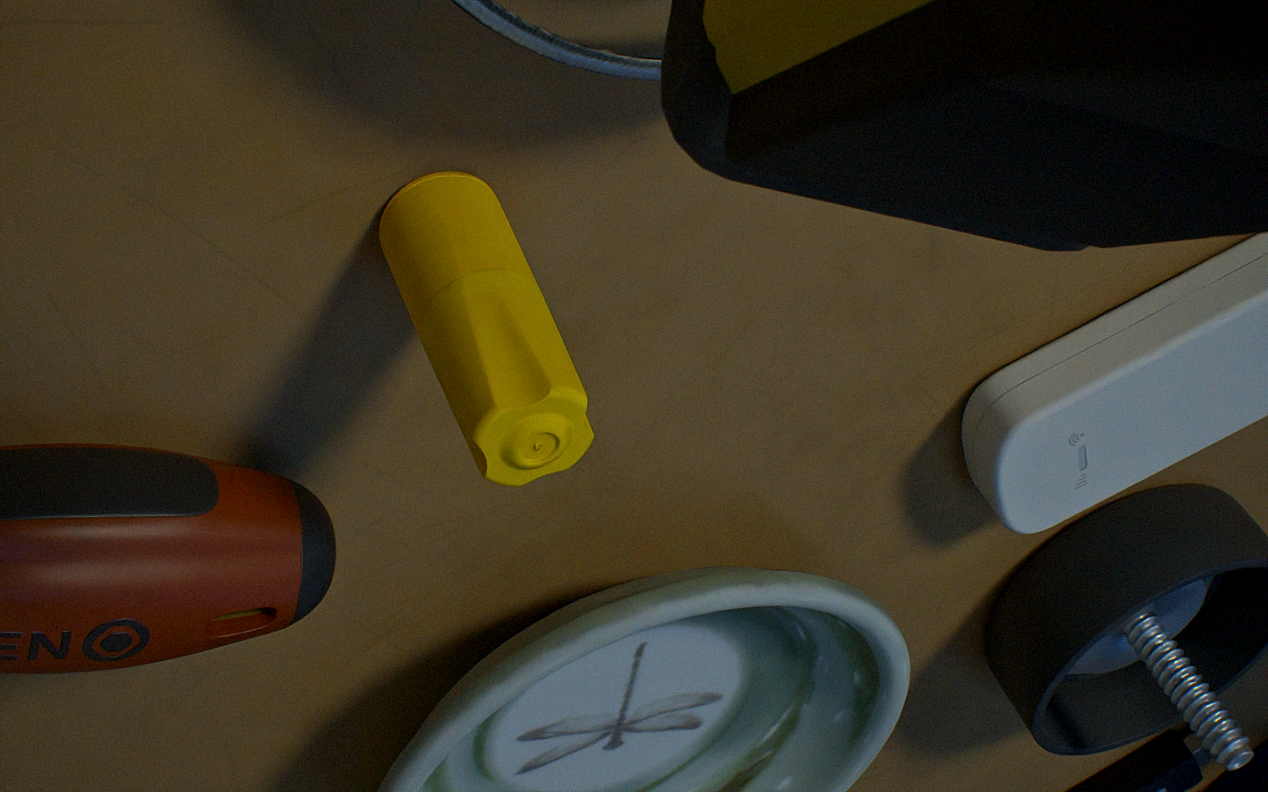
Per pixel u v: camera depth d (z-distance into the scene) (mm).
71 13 141
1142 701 311
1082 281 228
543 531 222
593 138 174
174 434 182
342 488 200
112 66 146
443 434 200
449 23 156
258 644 216
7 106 145
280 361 180
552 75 166
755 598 212
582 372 201
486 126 167
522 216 178
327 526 180
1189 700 278
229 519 169
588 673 237
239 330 174
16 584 156
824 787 268
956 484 255
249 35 149
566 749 251
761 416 222
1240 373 240
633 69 147
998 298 223
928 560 270
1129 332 231
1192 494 277
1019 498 241
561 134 172
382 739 245
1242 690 370
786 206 193
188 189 159
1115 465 245
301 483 196
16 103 145
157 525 164
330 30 152
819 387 223
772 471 233
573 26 145
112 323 167
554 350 150
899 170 54
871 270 208
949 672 304
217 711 224
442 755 210
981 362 233
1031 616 277
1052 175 50
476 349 149
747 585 211
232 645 214
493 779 249
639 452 218
